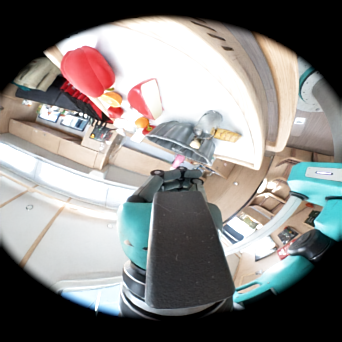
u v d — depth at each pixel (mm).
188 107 108
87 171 579
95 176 597
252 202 742
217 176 1573
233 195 1073
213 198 1392
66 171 364
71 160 478
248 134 90
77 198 417
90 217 360
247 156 170
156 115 153
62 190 318
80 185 474
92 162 612
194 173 85
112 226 414
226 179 1357
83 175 514
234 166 1302
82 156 526
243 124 76
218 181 1498
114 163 918
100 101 110
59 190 289
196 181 90
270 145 97
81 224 230
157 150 1244
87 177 543
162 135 174
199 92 54
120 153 896
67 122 399
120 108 163
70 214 229
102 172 669
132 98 71
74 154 463
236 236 1383
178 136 158
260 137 62
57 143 281
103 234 276
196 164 1416
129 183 875
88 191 524
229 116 80
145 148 1159
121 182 809
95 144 563
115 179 787
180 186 100
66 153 398
